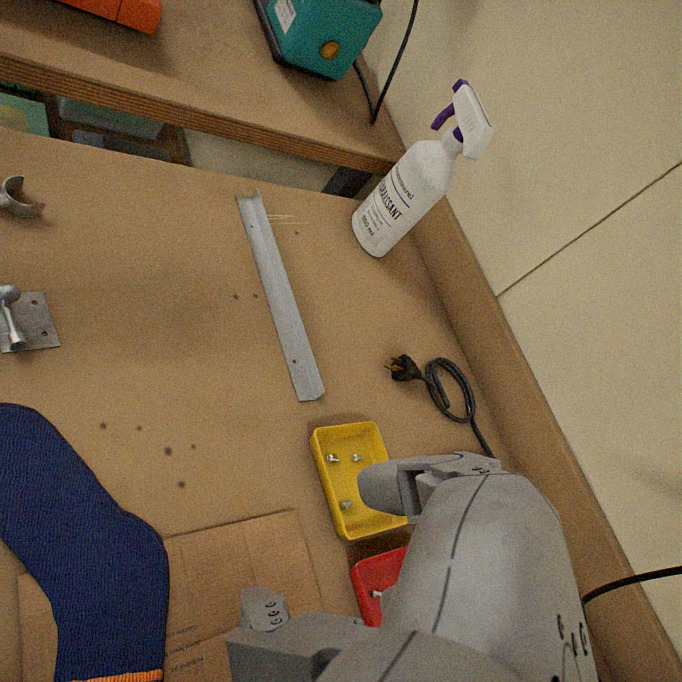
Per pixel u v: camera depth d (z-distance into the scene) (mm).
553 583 141
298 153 841
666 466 660
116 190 642
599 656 692
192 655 447
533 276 790
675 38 653
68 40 647
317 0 780
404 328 803
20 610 404
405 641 112
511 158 817
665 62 660
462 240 856
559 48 760
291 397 631
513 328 815
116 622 426
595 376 722
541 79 780
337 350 708
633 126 686
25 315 512
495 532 143
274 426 599
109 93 661
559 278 759
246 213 739
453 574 135
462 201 886
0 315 500
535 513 158
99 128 1508
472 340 838
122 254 603
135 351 554
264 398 610
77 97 654
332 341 711
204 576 481
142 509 484
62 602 414
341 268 793
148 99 683
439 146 732
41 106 1400
